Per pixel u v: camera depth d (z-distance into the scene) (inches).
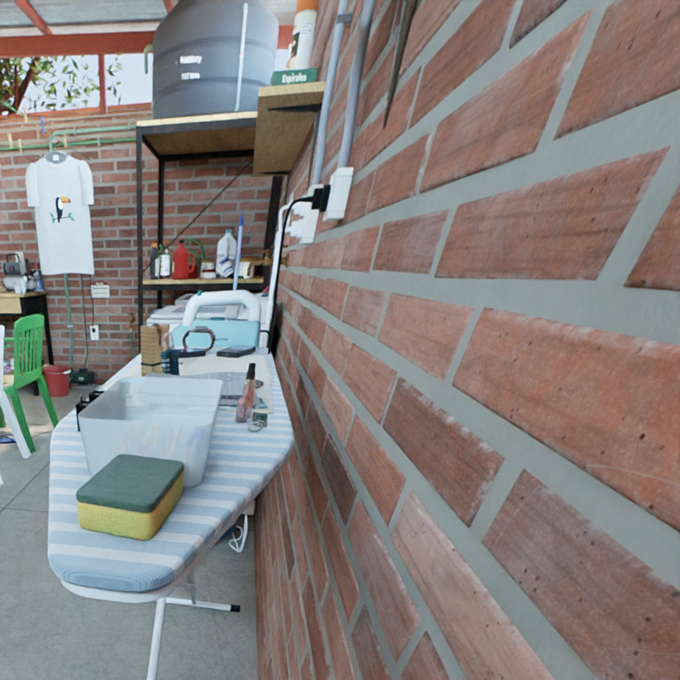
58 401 159.69
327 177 42.26
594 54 9.28
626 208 8.07
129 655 55.14
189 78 100.89
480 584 11.20
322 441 31.47
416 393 16.26
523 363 10.41
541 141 10.80
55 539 13.95
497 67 13.26
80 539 13.92
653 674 6.65
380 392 20.24
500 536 10.58
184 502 15.94
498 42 13.28
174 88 103.83
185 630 58.69
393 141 22.77
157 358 32.55
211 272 123.13
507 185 12.05
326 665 23.91
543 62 10.91
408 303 18.19
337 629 22.75
